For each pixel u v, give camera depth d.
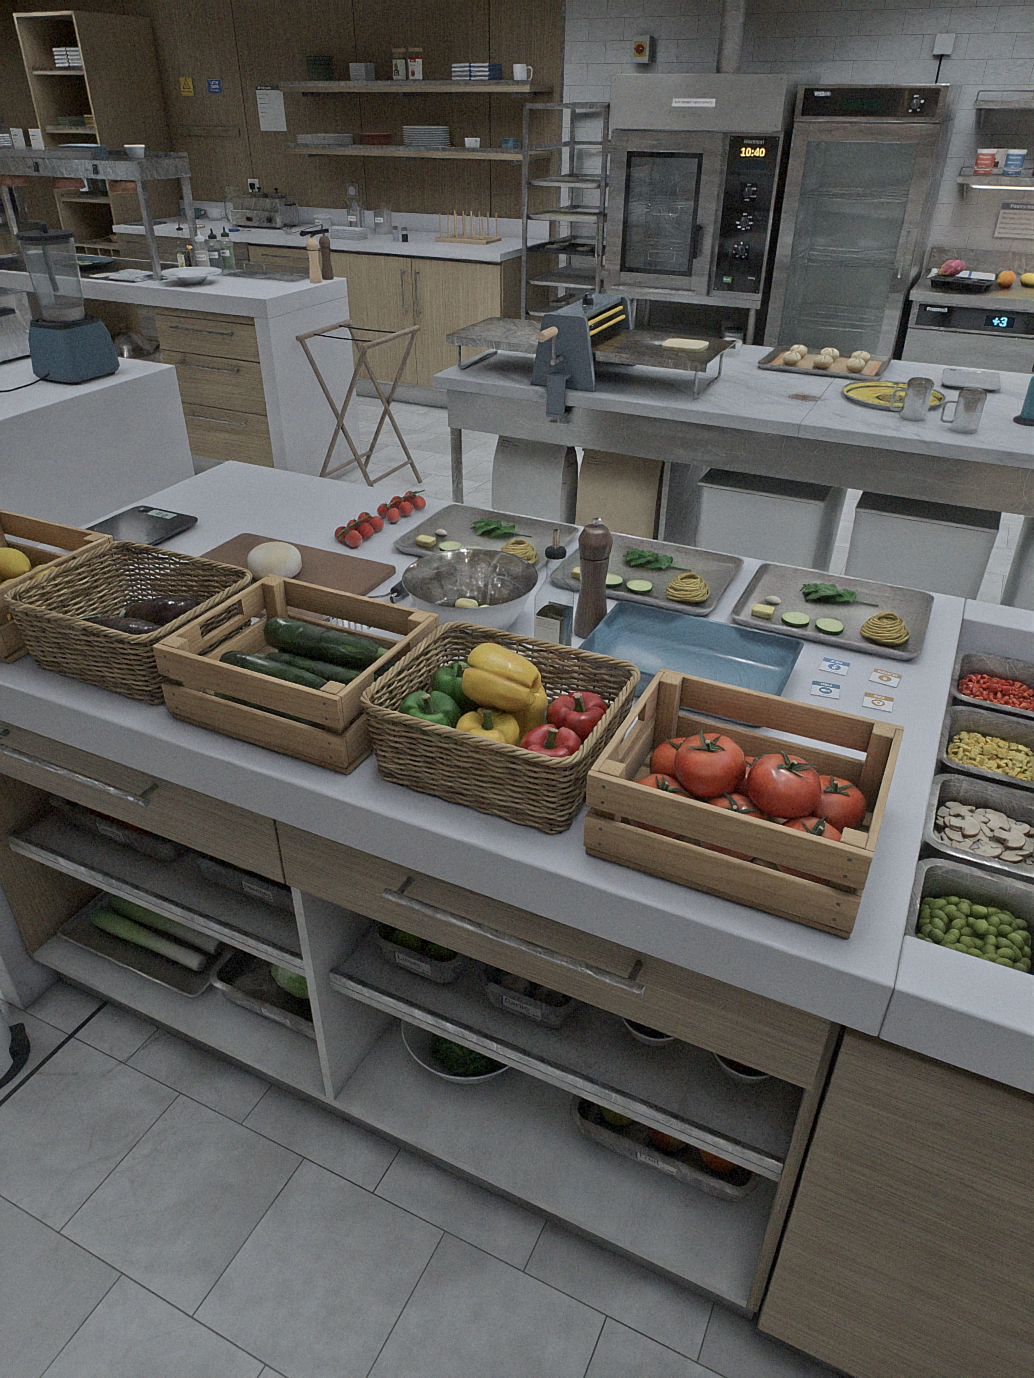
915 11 4.397
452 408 3.181
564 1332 1.500
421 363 5.717
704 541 3.118
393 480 4.784
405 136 5.474
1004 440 2.529
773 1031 1.083
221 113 6.223
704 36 4.815
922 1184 1.095
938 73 4.442
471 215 5.596
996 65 4.361
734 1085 1.403
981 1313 1.158
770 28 4.676
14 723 1.456
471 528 1.889
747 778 1.074
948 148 4.545
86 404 2.790
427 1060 1.721
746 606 1.619
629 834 1.043
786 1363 1.464
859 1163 1.126
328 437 4.656
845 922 0.968
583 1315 1.521
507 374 3.116
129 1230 1.634
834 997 0.977
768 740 1.187
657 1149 1.611
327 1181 1.708
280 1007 1.861
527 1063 1.427
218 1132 1.788
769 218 4.456
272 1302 1.537
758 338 5.239
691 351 2.869
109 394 2.855
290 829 1.316
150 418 3.020
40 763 1.457
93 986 1.922
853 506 4.487
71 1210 1.663
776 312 4.621
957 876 1.145
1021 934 1.085
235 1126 1.799
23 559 1.576
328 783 1.211
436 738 1.114
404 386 5.924
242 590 1.439
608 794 1.028
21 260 4.929
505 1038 1.472
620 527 3.226
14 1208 1.666
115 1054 1.933
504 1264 1.587
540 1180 1.569
